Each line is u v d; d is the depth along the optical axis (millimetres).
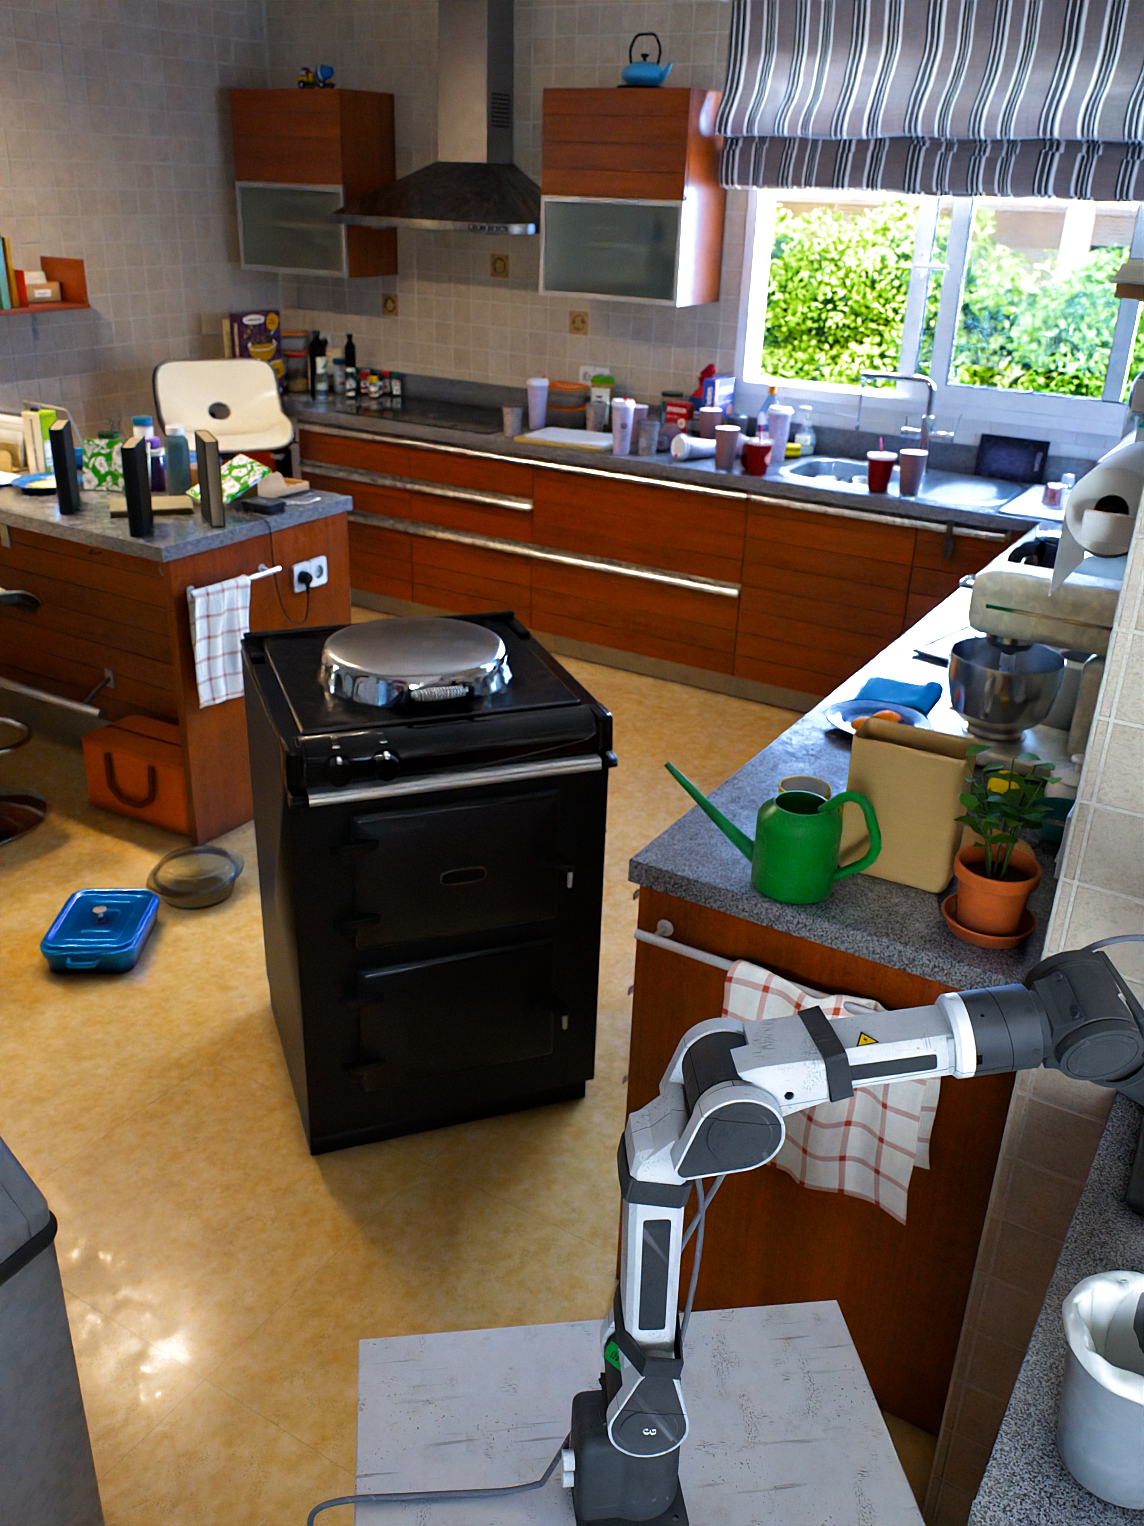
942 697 2642
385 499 5468
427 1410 1124
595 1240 2407
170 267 5552
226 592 3509
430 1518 1035
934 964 1761
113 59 5079
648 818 3997
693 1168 871
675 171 4571
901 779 1867
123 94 5155
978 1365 1767
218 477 3489
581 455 4871
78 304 4932
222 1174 2533
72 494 3624
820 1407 1140
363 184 5427
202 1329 2196
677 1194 903
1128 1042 861
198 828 3714
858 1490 1068
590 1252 2380
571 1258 2365
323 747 2214
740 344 5028
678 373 5209
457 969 2449
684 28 4734
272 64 5722
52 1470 1679
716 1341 1201
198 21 5374
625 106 4585
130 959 3142
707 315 5062
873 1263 1998
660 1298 946
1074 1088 1548
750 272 4910
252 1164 2561
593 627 5134
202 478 3543
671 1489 1039
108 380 5421
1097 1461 1015
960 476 4665
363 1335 2195
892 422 4828
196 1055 2868
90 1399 2065
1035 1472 1052
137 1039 2913
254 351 5646
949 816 1851
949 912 1840
